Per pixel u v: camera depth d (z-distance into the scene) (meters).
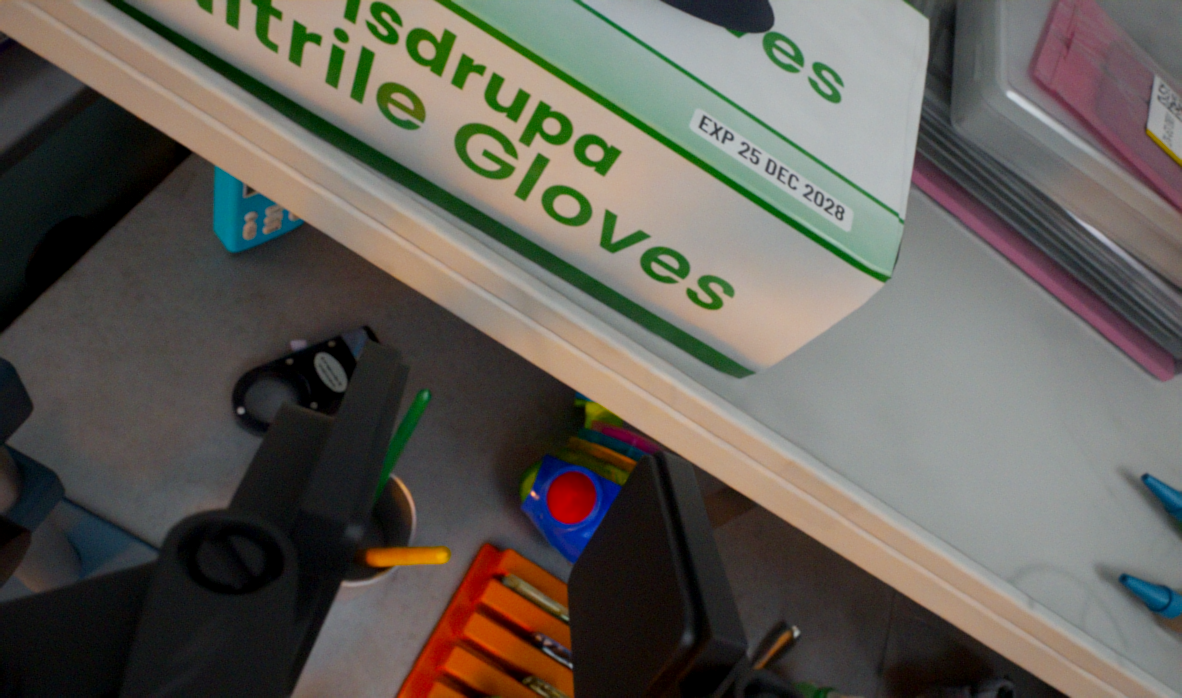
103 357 0.474
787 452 0.220
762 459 0.226
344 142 0.210
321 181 0.204
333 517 0.078
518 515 0.544
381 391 0.100
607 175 0.188
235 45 0.194
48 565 0.352
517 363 0.593
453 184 0.208
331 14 0.176
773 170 0.183
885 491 0.246
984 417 0.281
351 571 0.479
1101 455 0.301
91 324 0.479
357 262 0.572
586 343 0.215
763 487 0.237
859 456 0.247
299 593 0.078
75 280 0.485
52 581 0.377
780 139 0.189
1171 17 0.340
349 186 0.201
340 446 0.087
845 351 0.264
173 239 0.522
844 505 0.228
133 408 0.469
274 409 0.504
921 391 0.272
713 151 0.177
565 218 0.204
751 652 0.575
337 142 0.211
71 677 0.061
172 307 0.504
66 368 0.463
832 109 0.204
